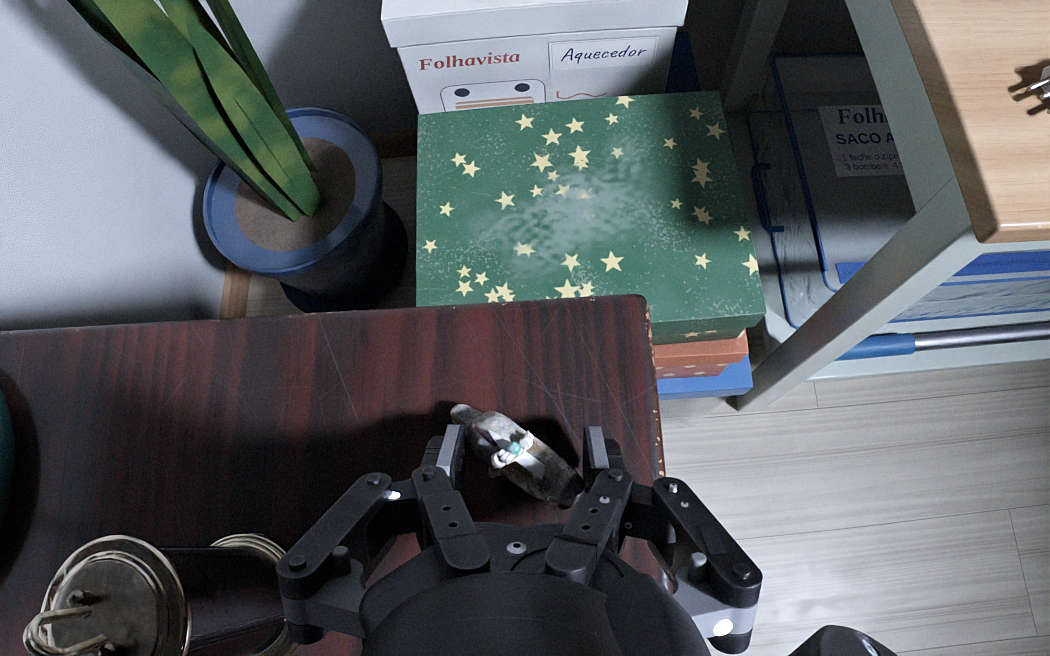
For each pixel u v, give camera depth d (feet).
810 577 2.972
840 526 3.044
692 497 0.664
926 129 1.437
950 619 2.827
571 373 0.940
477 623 0.383
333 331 0.993
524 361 0.952
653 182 1.945
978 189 1.116
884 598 2.898
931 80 1.235
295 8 2.859
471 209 1.962
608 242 1.887
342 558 0.572
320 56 3.181
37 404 0.990
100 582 0.565
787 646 2.868
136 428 0.962
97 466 0.944
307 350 0.986
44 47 2.171
